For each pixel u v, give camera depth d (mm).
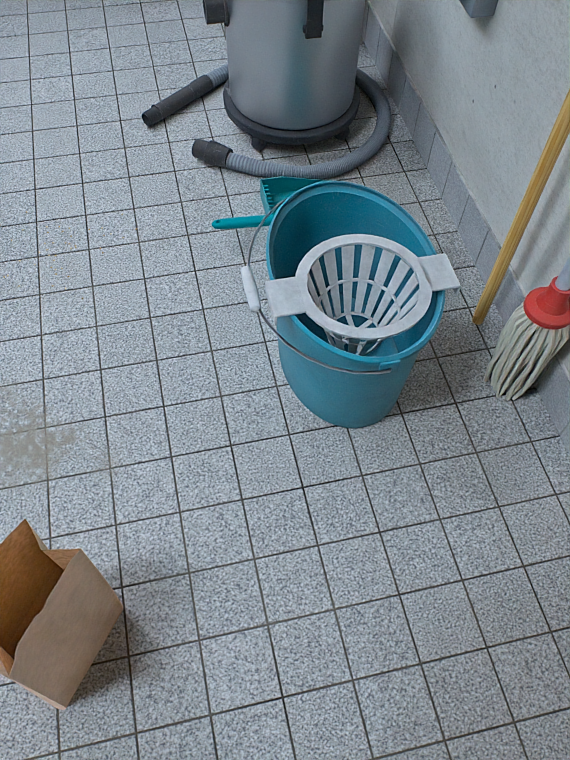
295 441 1163
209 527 1077
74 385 1212
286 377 1218
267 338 1279
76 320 1290
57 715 929
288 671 965
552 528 1090
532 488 1127
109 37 1794
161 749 909
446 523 1090
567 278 967
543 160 967
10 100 1641
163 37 1800
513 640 997
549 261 1123
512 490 1124
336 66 1393
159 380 1224
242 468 1133
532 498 1118
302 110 1451
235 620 1001
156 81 1699
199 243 1405
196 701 941
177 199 1473
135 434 1162
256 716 933
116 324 1287
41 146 1555
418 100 1520
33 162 1527
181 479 1120
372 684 959
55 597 761
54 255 1373
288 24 1285
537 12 1029
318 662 973
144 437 1160
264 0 1257
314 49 1334
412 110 1565
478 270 1378
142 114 1581
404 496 1114
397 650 984
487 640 995
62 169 1515
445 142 1436
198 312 1308
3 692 941
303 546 1064
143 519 1082
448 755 915
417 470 1139
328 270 1065
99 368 1234
